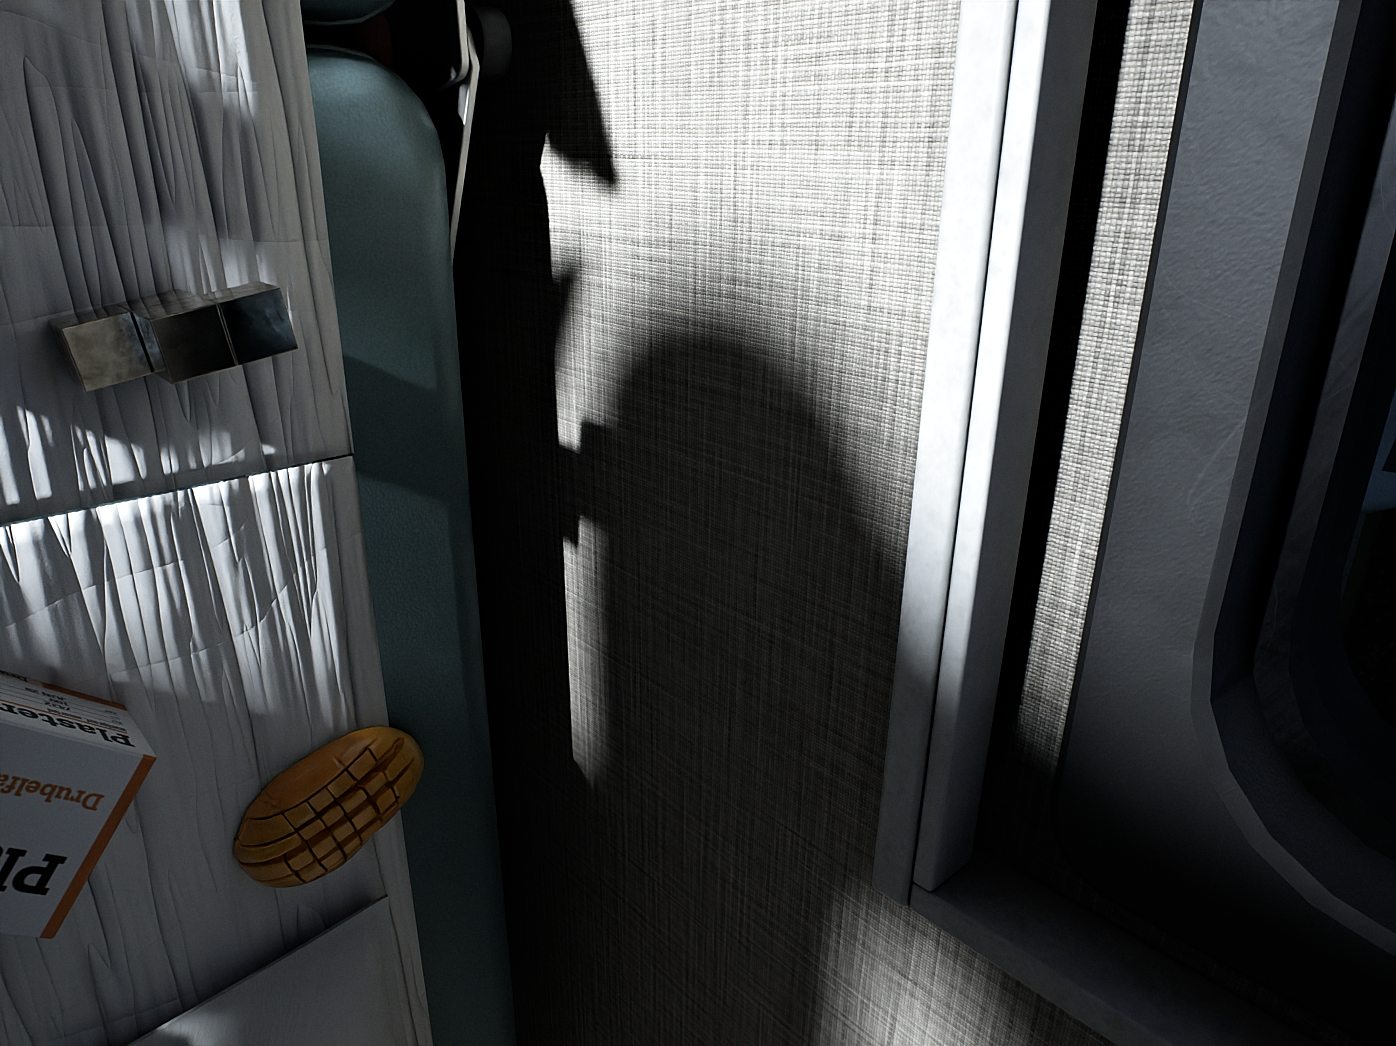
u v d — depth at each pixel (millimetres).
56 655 409
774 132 394
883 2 342
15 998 438
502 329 588
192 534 434
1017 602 363
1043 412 336
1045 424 336
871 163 363
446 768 575
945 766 355
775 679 478
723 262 434
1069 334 322
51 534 395
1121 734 334
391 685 532
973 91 279
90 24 355
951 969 437
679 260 455
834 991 505
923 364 368
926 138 343
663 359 482
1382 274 277
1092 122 299
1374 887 301
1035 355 308
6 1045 442
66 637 410
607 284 500
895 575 404
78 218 369
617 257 489
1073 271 315
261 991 504
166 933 480
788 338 416
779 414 432
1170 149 278
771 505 450
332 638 496
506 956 666
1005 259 287
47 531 393
